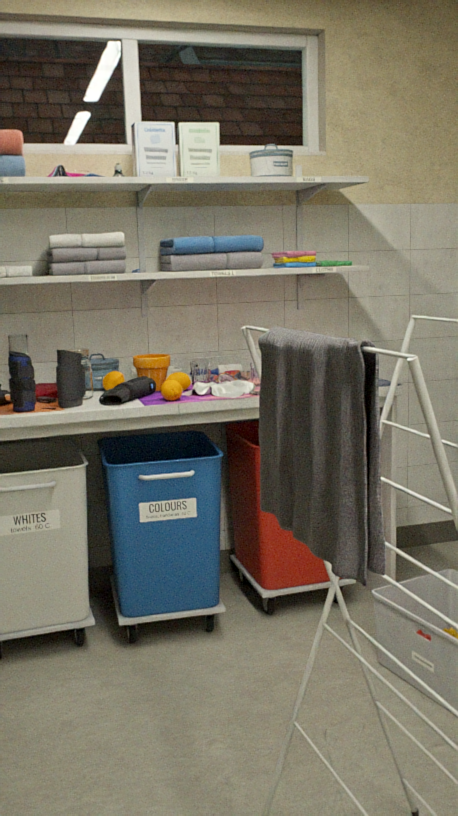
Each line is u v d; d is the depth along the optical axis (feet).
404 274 11.267
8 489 8.272
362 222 10.953
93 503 10.581
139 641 9.317
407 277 11.288
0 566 8.567
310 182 9.561
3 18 9.484
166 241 9.656
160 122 9.369
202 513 8.948
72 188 9.358
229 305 10.630
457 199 11.294
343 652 8.900
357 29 10.462
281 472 4.466
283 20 10.172
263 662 8.735
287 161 9.625
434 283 11.424
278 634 9.380
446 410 11.846
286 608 10.076
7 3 9.250
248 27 10.166
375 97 10.693
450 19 10.797
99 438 10.451
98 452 10.480
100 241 9.052
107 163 9.874
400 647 8.213
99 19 9.641
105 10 9.560
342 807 6.382
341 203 10.820
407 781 6.673
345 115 10.620
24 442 10.187
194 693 8.149
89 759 7.112
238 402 8.814
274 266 10.195
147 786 6.717
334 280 10.987
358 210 10.906
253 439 10.723
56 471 8.541
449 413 11.869
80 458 9.099
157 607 9.073
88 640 9.384
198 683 8.341
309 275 10.436
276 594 9.633
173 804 6.482
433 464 11.946
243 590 10.672
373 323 11.265
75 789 6.708
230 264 9.515
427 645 7.795
